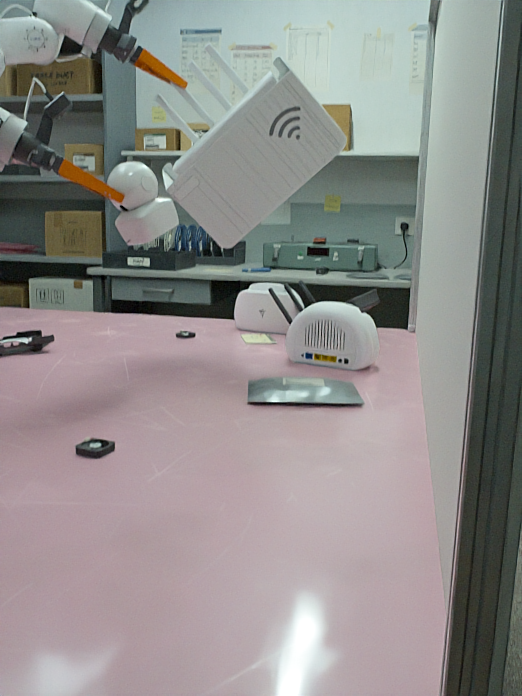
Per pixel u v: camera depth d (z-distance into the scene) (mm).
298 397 1055
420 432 937
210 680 431
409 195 3041
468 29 643
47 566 565
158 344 1518
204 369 1286
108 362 1328
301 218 3171
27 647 460
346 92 3016
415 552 602
